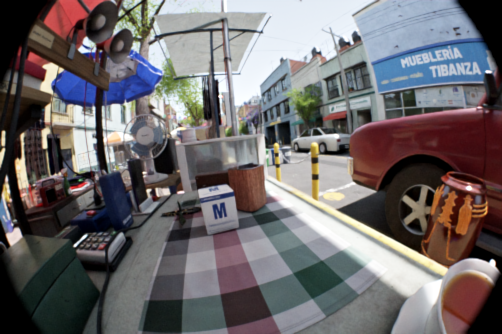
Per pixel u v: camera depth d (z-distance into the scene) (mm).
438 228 367
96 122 380
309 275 154
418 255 114
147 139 563
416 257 113
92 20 120
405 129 767
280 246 219
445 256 279
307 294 127
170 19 768
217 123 1178
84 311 55
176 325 93
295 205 361
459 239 222
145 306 107
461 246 202
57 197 500
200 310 116
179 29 924
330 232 231
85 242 156
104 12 141
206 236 264
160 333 79
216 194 263
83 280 81
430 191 667
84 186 889
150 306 109
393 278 105
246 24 1040
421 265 97
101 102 383
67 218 541
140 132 540
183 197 506
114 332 58
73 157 3979
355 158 1357
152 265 181
